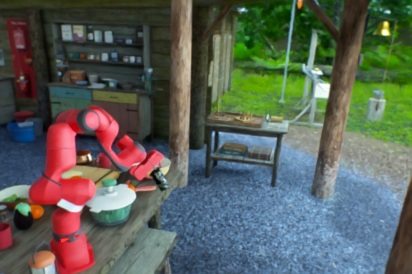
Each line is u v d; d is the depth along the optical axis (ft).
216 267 8.359
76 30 15.703
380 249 9.287
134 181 7.434
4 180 12.419
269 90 32.425
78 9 16.017
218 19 13.643
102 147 5.448
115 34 15.909
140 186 7.220
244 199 11.844
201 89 15.208
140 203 6.538
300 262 8.632
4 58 17.904
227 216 10.594
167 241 7.013
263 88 32.461
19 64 17.722
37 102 18.315
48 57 17.255
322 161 11.583
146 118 16.240
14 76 18.131
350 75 10.411
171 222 10.158
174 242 7.124
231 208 11.071
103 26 15.896
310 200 11.844
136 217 6.059
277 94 30.102
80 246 4.807
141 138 15.880
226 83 29.991
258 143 17.448
